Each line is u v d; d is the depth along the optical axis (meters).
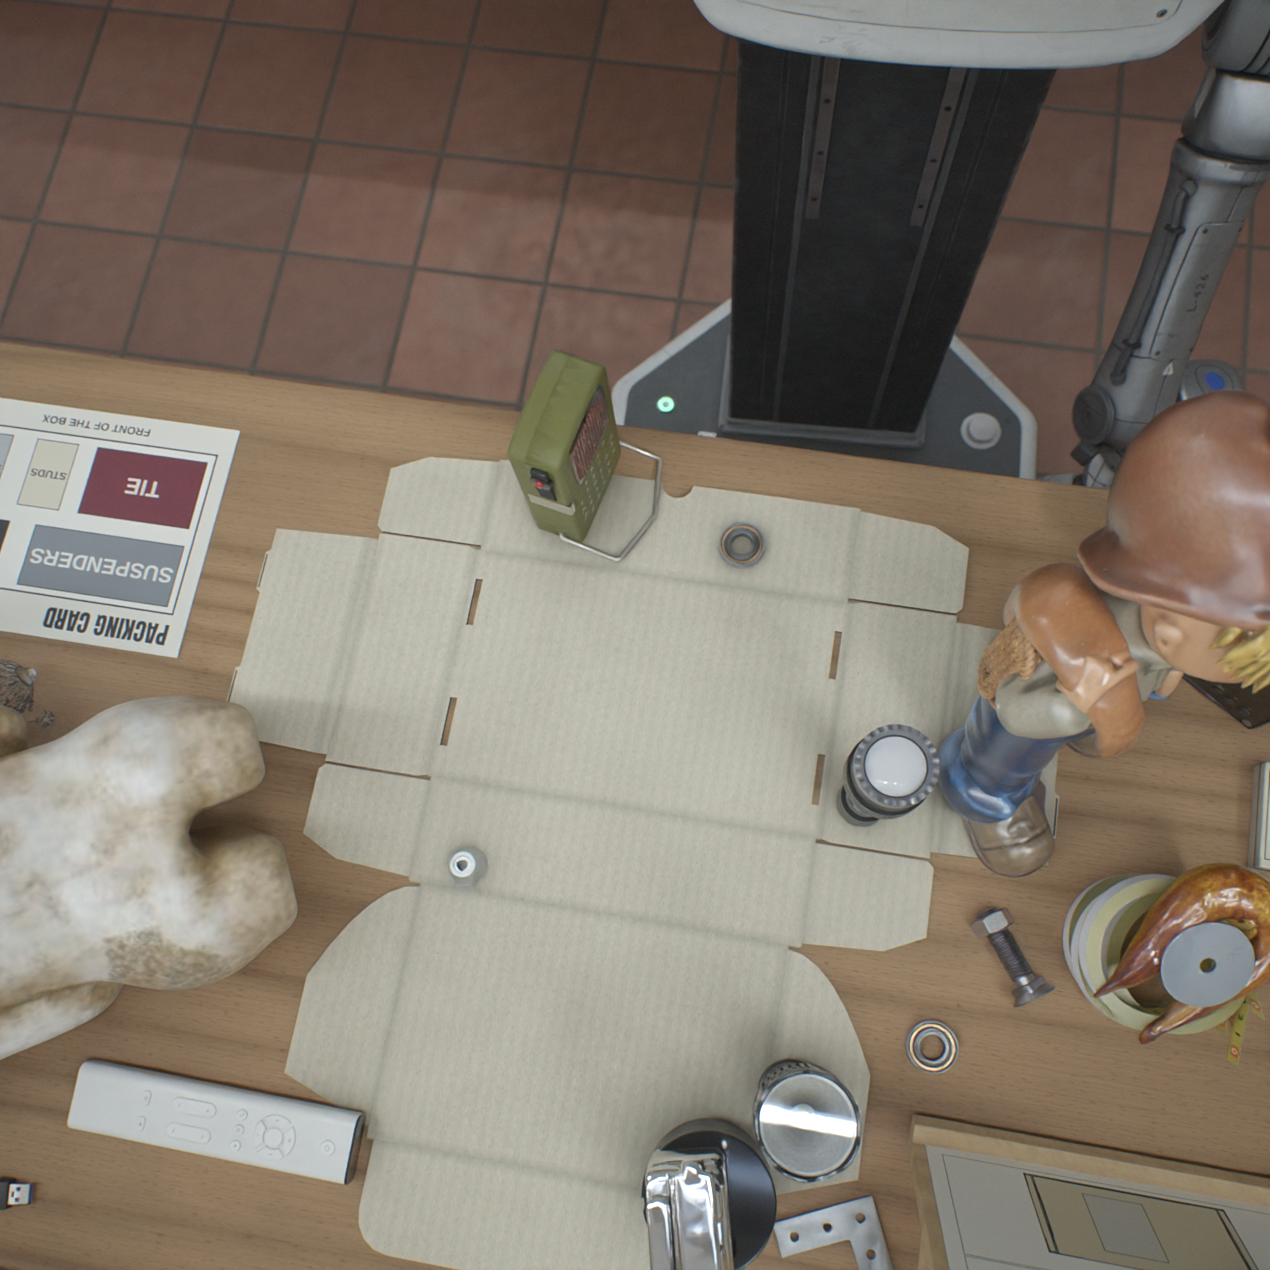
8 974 0.600
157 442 0.839
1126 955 0.650
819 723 0.762
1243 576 0.459
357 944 0.740
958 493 0.801
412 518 0.812
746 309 1.200
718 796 0.753
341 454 0.830
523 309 1.810
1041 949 0.723
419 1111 0.713
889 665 0.769
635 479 0.811
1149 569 0.489
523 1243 0.692
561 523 0.769
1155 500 0.480
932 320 1.180
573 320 1.801
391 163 1.888
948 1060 0.705
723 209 1.837
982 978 0.720
